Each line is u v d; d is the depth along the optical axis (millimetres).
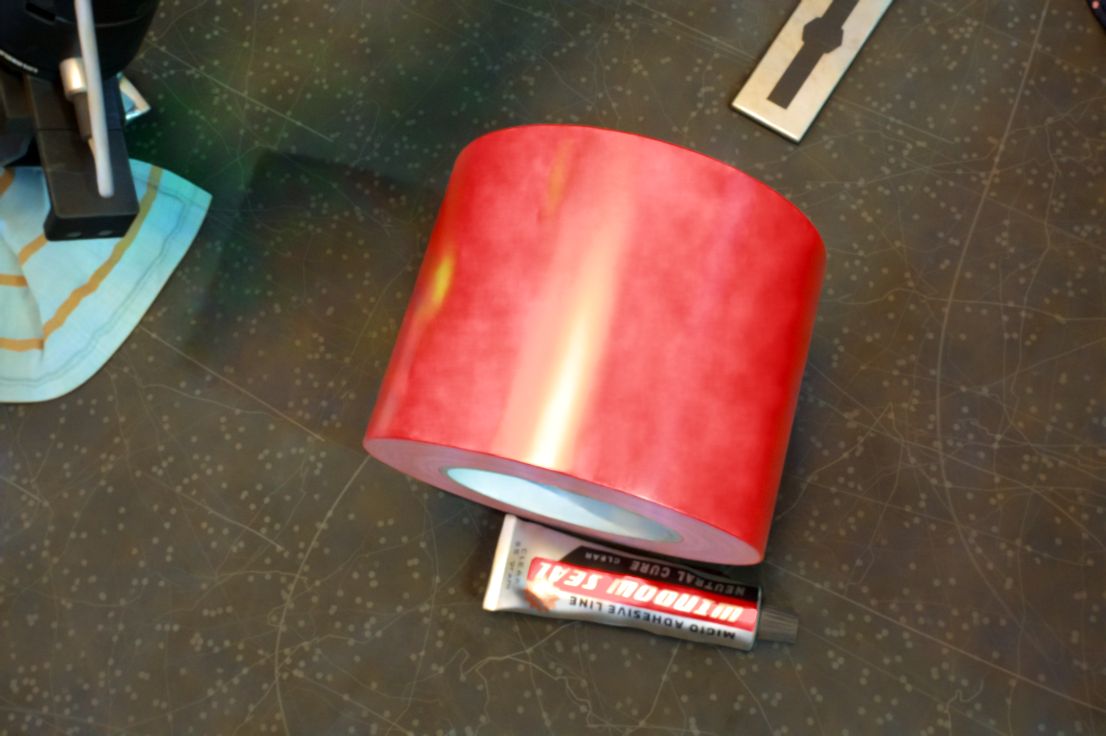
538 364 281
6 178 427
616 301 285
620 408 278
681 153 298
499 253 299
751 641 365
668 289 288
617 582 375
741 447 294
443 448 288
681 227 293
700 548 339
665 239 291
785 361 311
